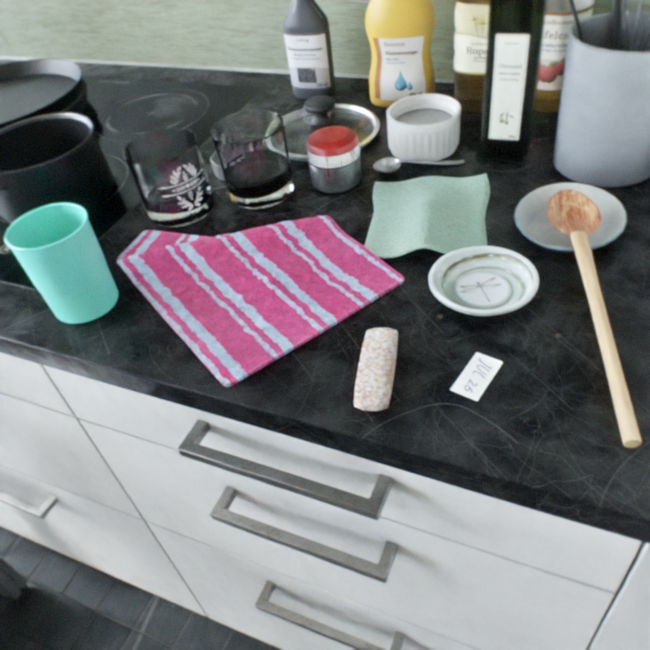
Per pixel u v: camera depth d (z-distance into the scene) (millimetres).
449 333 548
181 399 553
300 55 888
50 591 1365
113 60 1150
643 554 468
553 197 626
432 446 464
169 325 600
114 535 1040
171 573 1063
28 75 1083
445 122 729
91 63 1169
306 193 746
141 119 956
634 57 574
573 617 583
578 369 502
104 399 669
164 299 623
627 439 439
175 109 969
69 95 950
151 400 625
